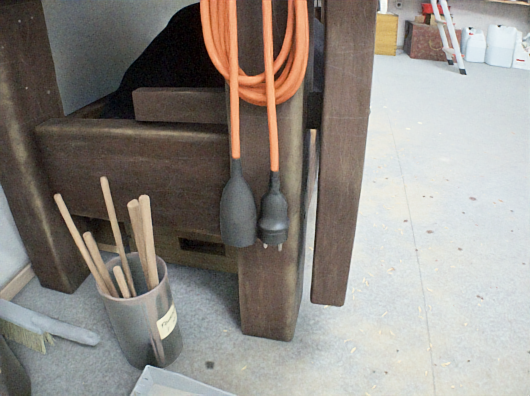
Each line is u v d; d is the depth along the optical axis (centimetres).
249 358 58.9
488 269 74.4
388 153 130.0
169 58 74.9
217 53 37.0
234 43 34.5
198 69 76.2
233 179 41.2
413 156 127.5
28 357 57.1
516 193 102.9
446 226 89.7
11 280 69.6
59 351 58.9
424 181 111.0
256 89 39.1
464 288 70.1
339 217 47.8
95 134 54.9
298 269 56.6
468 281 71.8
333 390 52.9
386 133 147.6
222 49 37.6
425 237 86.1
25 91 54.7
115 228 53.3
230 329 64.5
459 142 139.3
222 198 42.7
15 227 71.6
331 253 50.8
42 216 62.2
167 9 125.2
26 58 53.7
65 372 55.1
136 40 109.5
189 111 50.8
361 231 89.5
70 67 83.0
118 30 99.5
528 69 308.3
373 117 165.6
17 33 51.0
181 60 75.8
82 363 57.0
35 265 69.7
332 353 59.1
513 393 48.4
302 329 64.1
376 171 117.6
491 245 81.7
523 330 58.8
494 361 54.0
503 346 56.4
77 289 73.1
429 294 69.6
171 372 51.3
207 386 50.6
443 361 55.5
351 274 76.2
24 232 65.4
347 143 42.7
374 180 112.3
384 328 63.1
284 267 53.3
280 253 52.2
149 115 52.6
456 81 239.7
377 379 54.0
